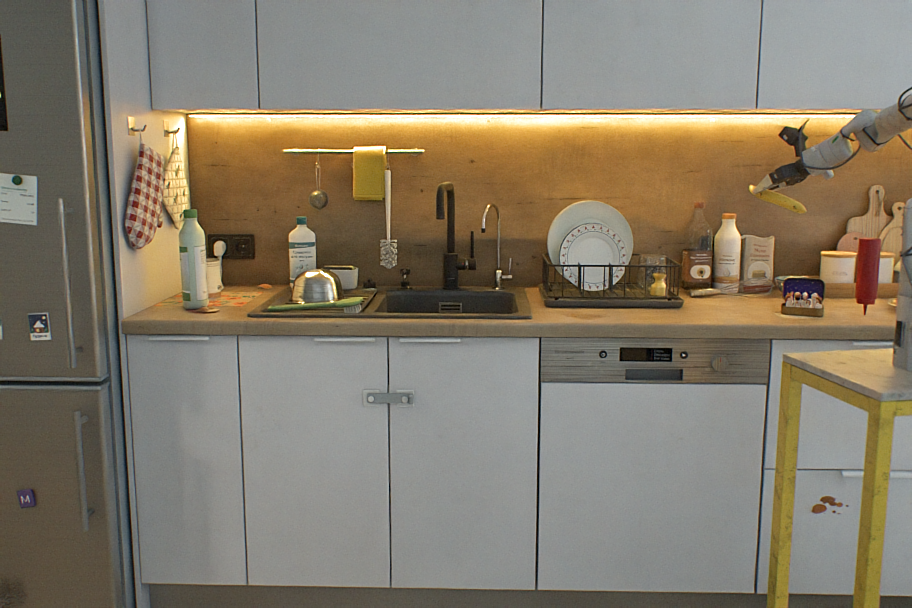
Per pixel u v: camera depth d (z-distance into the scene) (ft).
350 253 9.406
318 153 9.106
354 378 7.692
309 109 8.218
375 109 8.199
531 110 8.417
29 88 7.002
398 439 7.771
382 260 9.259
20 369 7.389
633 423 7.679
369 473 7.832
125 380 7.760
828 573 7.853
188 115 9.218
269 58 8.149
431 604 8.215
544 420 7.700
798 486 7.729
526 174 9.211
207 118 9.217
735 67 8.034
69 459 7.508
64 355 7.357
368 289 9.093
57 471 7.529
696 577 7.898
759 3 7.936
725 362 7.487
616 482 7.774
